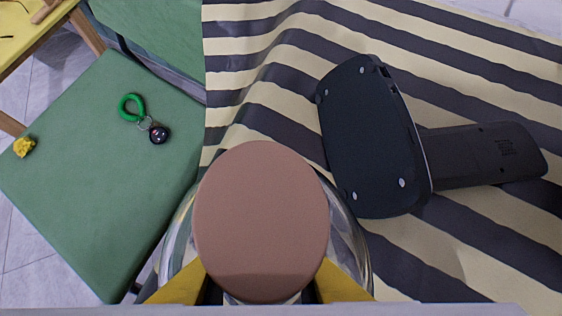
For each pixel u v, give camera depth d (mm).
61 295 982
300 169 79
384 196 264
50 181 737
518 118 342
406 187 250
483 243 278
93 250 650
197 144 769
